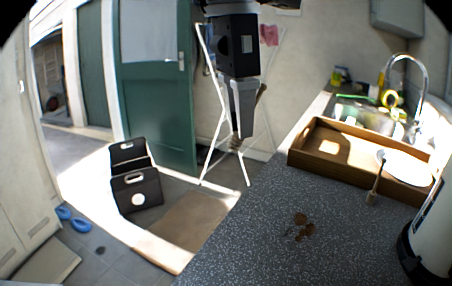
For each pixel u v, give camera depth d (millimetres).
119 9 1603
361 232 414
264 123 2237
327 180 551
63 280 1252
